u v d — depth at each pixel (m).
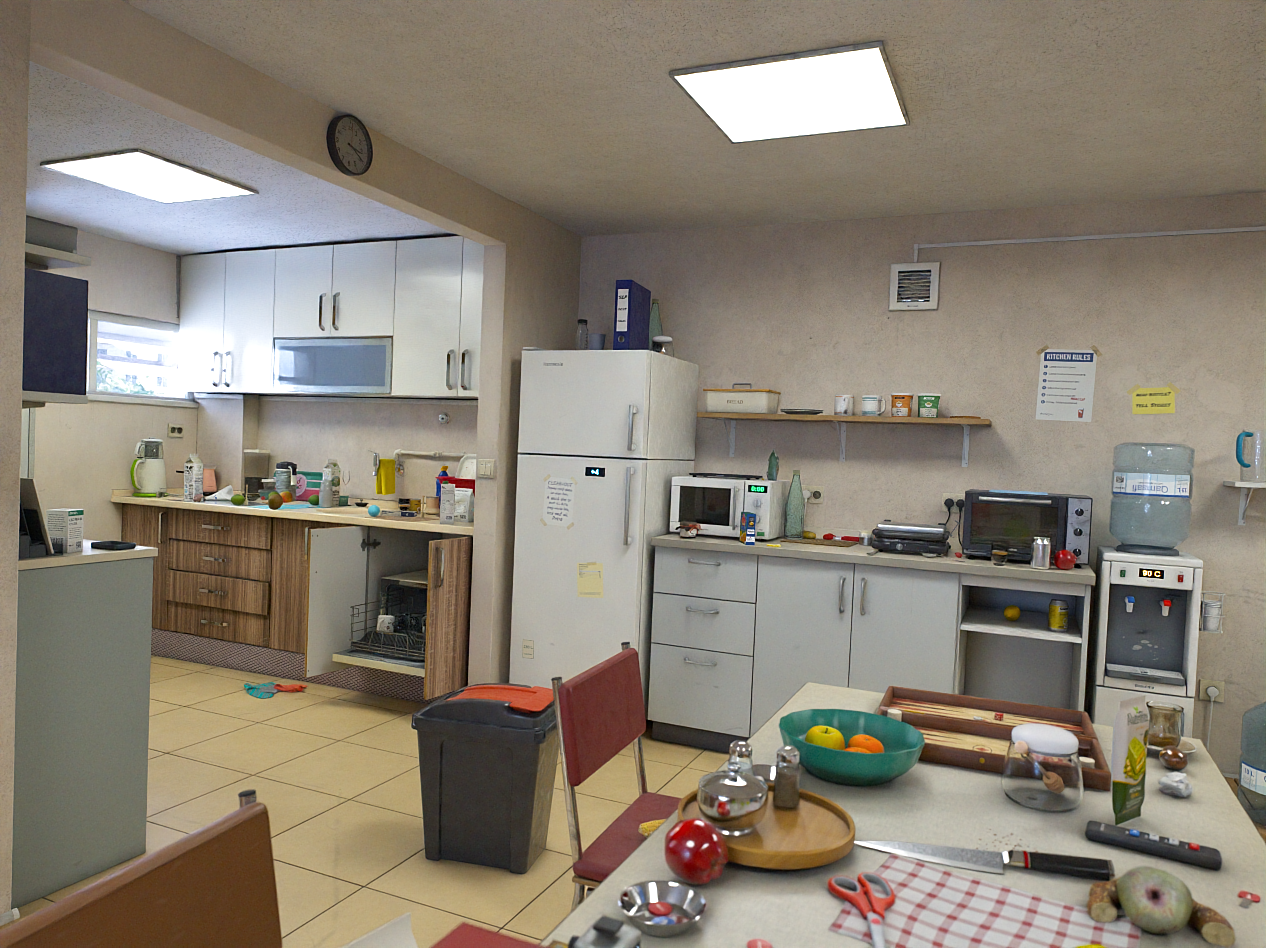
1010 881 1.149
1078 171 3.298
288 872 2.604
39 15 2.108
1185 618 3.329
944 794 1.441
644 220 4.267
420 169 3.423
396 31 2.400
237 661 4.802
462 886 2.565
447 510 4.256
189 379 5.455
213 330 5.368
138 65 2.344
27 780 2.354
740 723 3.708
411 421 5.109
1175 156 3.098
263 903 1.094
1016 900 1.097
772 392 4.071
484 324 4.052
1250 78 2.465
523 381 4.001
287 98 2.808
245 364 5.264
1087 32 2.244
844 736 1.627
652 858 1.171
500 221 3.947
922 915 1.052
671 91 2.723
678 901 1.048
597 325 4.619
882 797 1.417
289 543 4.670
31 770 2.363
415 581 4.419
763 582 3.662
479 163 3.504
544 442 3.960
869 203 3.824
